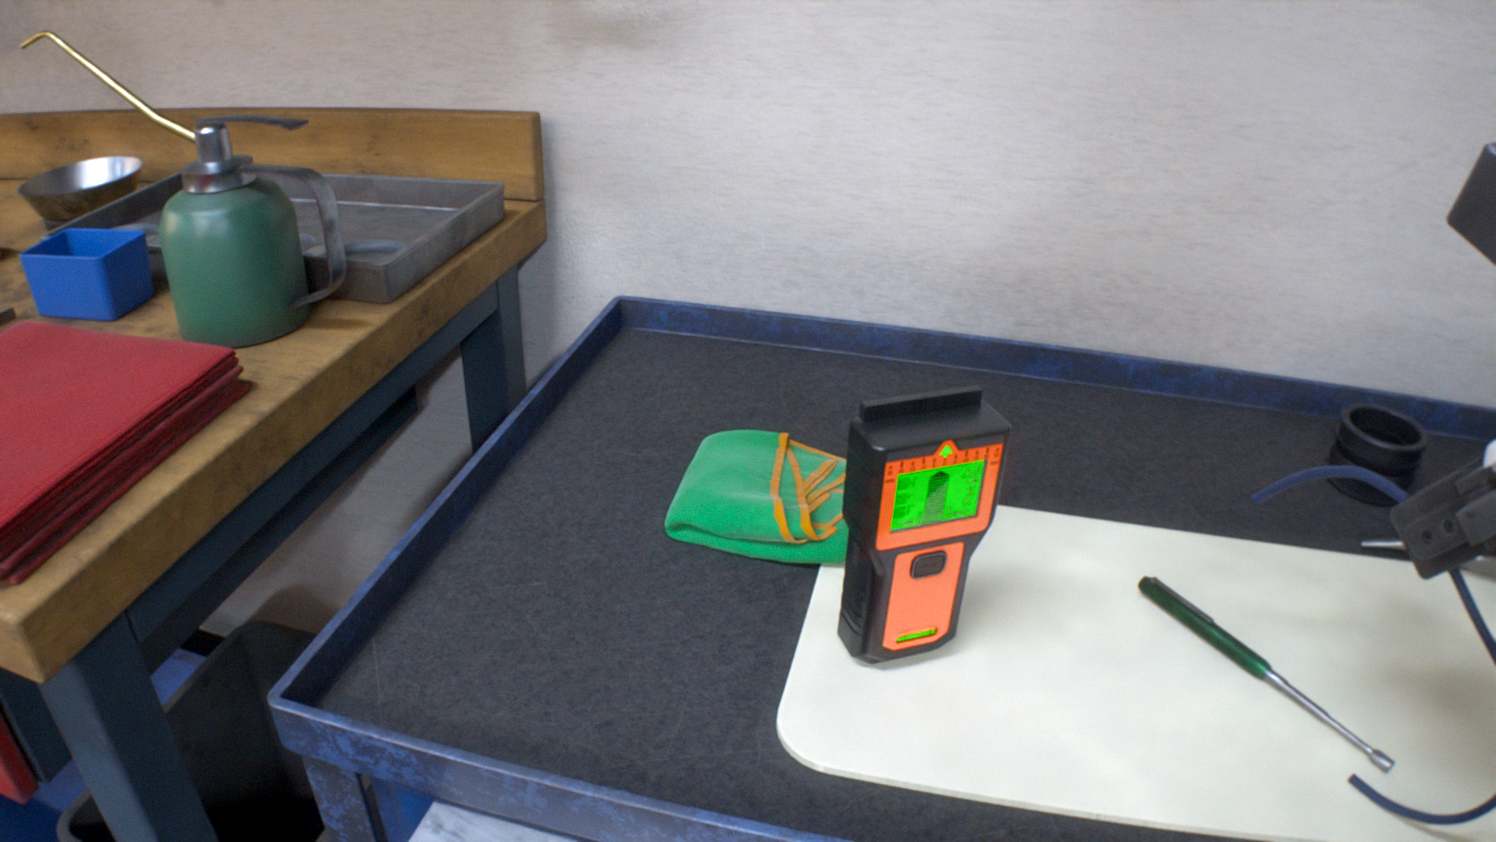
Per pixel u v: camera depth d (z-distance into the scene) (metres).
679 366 0.765
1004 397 0.711
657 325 0.821
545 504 0.609
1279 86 0.616
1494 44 0.544
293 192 0.818
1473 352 0.643
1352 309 0.666
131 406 0.461
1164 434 0.660
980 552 0.547
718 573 0.547
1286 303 0.682
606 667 0.485
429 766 0.411
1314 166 0.631
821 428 0.679
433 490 1.034
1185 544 0.543
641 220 0.821
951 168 0.722
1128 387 0.719
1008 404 0.702
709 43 0.735
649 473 0.636
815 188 0.763
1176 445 0.647
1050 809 0.393
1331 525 0.558
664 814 0.378
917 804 0.405
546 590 0.537
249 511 0.536
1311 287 0.670
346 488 1.074
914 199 0.742
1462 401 0.662
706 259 0.820
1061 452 0.644
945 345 0.751
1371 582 0.500
